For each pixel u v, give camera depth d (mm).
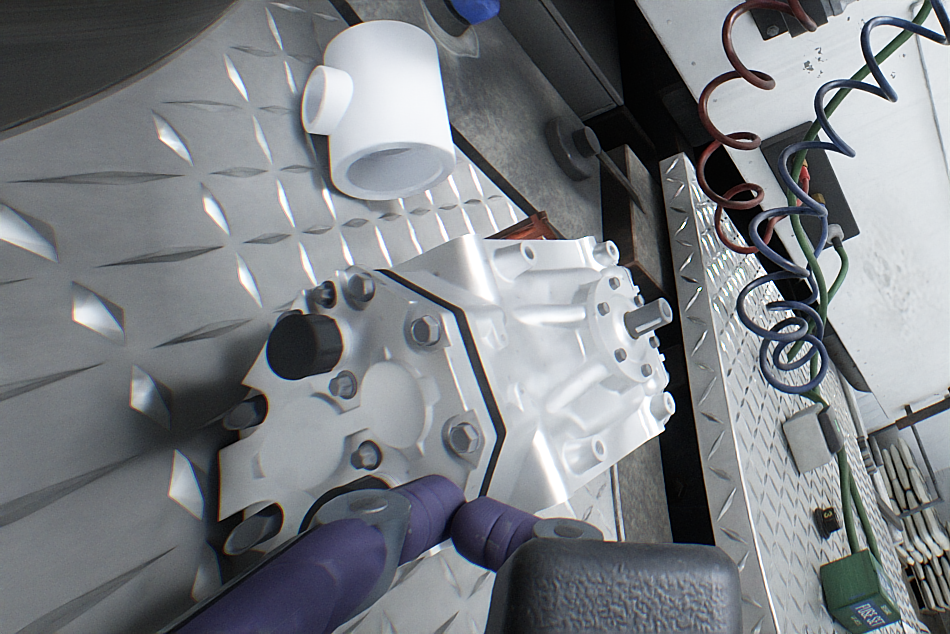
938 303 1788
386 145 397
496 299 341
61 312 274
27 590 257
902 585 1383
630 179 984
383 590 143
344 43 415
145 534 270
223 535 282
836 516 942
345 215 419
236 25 379
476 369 290
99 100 311
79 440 266
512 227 557
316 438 275
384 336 281
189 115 332
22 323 269
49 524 260
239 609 117
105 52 357
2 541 256
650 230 975
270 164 363
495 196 642
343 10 525
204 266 306
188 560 275
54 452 263
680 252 947
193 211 313
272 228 347
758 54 1068
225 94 353
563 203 795
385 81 412
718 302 911
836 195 1320
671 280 974
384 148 398
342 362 278
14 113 305
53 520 260
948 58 1184
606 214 944
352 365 281
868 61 780
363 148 389
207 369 292
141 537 269
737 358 888
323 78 389
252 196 342
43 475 261
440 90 455
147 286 289
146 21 391
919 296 1734
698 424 764
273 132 374
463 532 158
